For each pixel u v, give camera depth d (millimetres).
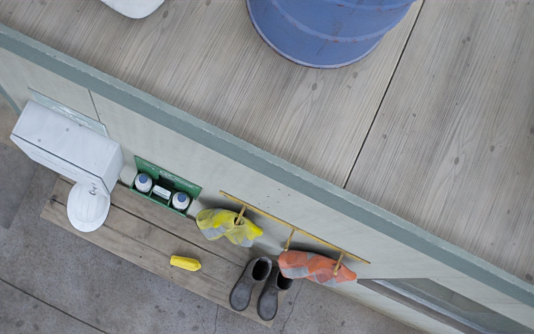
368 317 4268
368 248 2300
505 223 1756
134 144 2432
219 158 2001
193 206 3362
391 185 1727
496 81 1802
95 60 1669
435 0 1808
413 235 1704
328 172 1710
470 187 1754
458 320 3226
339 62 1712
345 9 1365
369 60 1760
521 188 1774
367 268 2738
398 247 2055
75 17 1676
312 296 4240
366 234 2088
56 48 1660
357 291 3692
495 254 1742
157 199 2994
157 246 3741
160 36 1697
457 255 1698
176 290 4139
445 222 1734
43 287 4037
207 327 4136
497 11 1830
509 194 1767
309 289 4243
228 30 1721
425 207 1732
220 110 1694
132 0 1570
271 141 1701
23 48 1673
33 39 1625
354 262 2740
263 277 3518
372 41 1608
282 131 1707
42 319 4013
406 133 1749
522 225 1762
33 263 4047
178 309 4127
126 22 1691
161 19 1703
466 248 1733
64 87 2031
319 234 2476
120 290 4096
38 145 2522
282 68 1727
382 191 1722
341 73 1746
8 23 1652
